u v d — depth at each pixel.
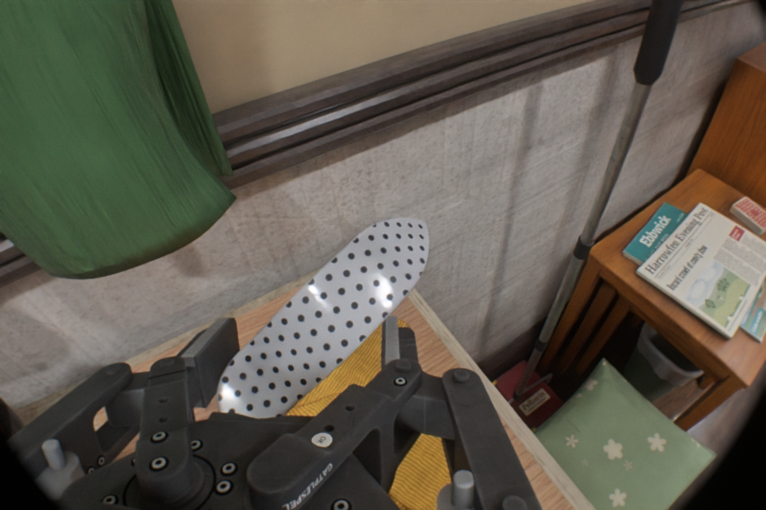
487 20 0.362
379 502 0.075
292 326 0.147
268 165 0.306
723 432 0.831
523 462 0.247
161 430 0.088
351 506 0.074
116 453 0.111
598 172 0.680
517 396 0.843
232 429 0.098
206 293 0.374
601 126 0.592
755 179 0.763
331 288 0.147
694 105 0.772
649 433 0.580
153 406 0.097
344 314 0.145
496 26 0.368
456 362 0.309
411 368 0.123
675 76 0.643
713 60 0.707
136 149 0.175
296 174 0.350
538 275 0.806
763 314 0.553
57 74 0.141
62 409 0.100
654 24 0.310
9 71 0.131
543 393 0.948
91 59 0.146
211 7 0.242
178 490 0.073
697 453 0.533
